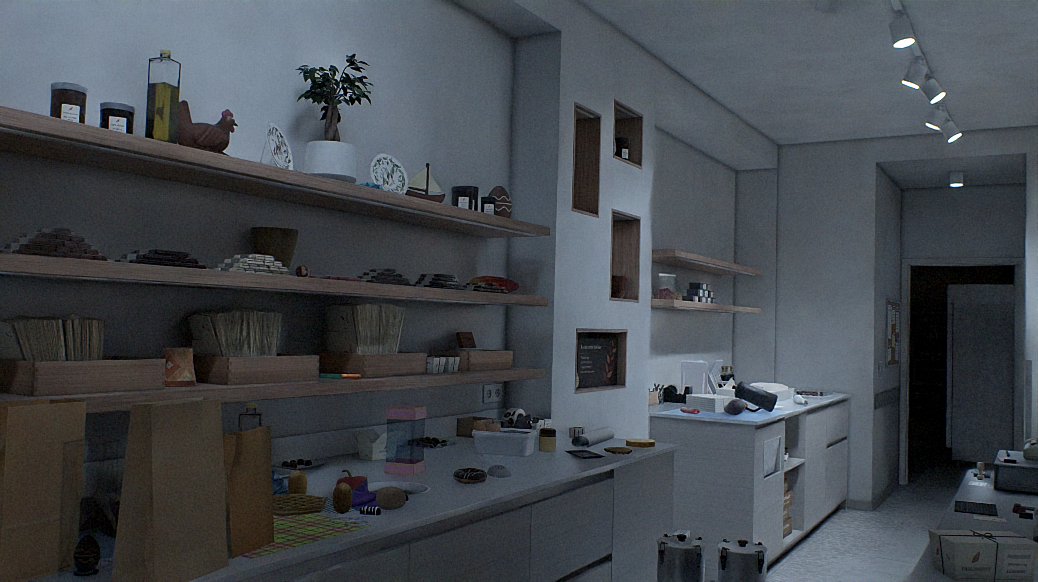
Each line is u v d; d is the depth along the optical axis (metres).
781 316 7.375
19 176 2.177
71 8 2.292
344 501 2.197
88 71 2.335
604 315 4.529
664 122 5.901
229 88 2.743
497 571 2.516
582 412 4.317
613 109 4.616
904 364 8.208
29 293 2.200
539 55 4.175
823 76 5.402
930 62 5.051
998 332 9.025
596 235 4.445
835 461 6.597
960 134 6.227
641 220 4.939
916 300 14.789
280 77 2.926
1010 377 8.947
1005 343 8.987
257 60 2.840
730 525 4.792
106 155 2.165
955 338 9.231
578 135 4.538
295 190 2.681
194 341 2.502
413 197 3.031
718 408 5.156
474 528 2.414
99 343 2.152
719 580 2.773
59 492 1.627
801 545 5.750
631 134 4.974
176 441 1.610
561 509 2.848
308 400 3.043
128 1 2.436
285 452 2.933
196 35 2.634
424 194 3.308
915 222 8.232
